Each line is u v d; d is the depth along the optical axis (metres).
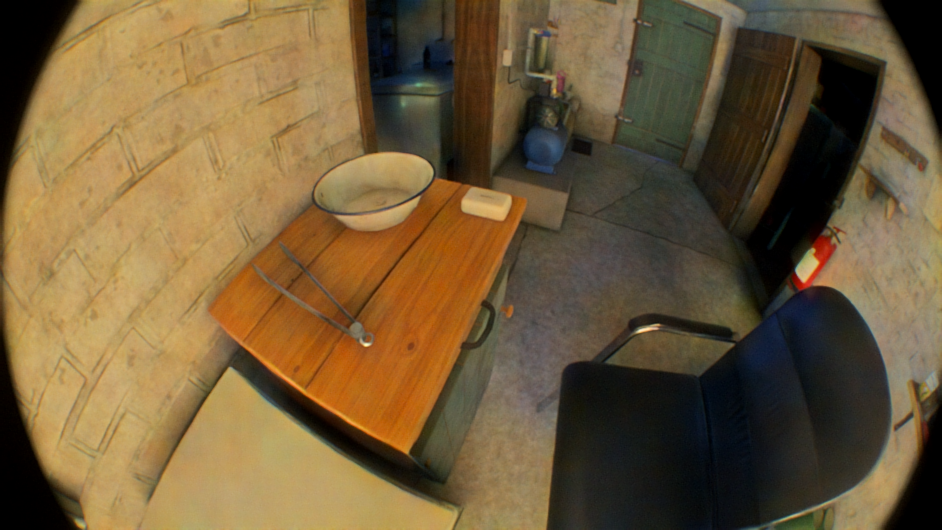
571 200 2.261
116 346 0.183
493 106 1.456
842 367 0.242
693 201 2.487
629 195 2.407
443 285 0.424
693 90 2.416
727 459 0.475
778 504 0.248
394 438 0.271
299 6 0.323
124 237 0.192
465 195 0.544
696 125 2.652
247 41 0.274
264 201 0.448
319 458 0.295
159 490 0.170
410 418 0.289
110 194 0.155
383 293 0.409
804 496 0.196
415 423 0.286
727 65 1.987
